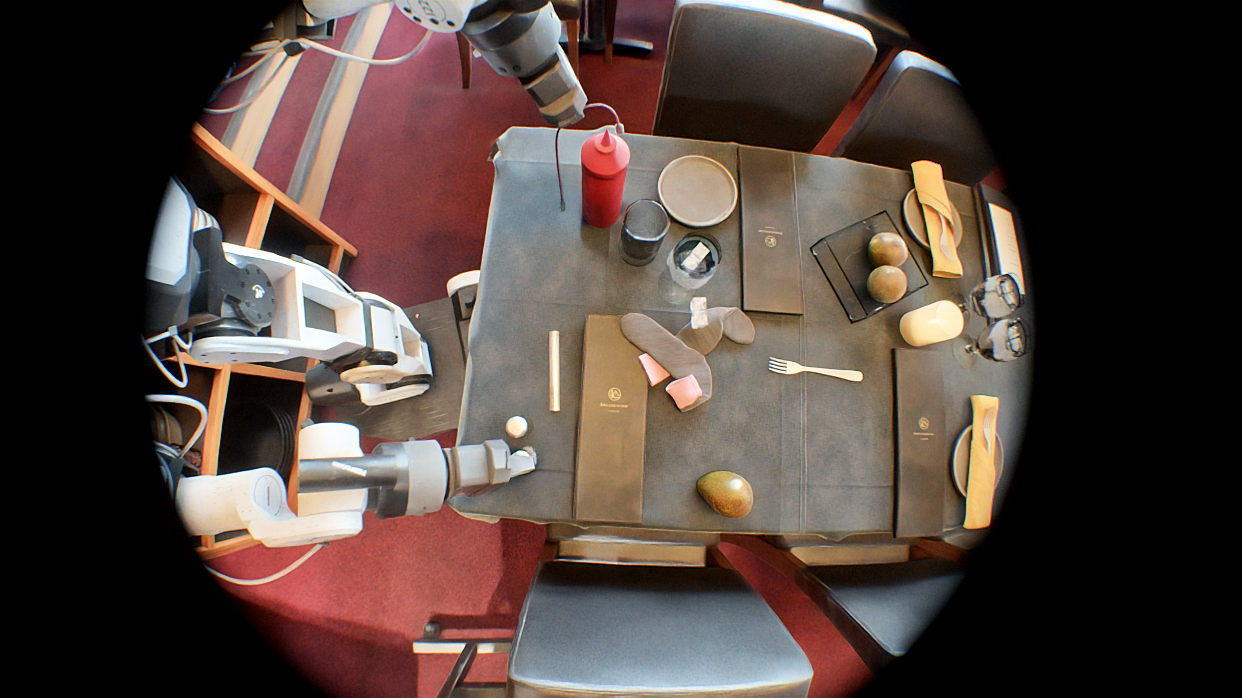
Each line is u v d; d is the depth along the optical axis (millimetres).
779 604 1313
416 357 1124
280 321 630
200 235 441
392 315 957
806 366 736
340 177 1655
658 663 508
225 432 1244
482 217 1612
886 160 941
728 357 739
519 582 1331
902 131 844
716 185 800
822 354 741
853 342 746
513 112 1721
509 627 1298
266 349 547
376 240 1591
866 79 1633
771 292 752
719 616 617
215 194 1059
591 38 1724
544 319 752
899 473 682
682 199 792
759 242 773
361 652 1264
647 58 1792
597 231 790
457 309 1329
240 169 941
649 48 1769
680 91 891
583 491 677
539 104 435
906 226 789
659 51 1802
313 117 1521
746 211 787
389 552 1345
